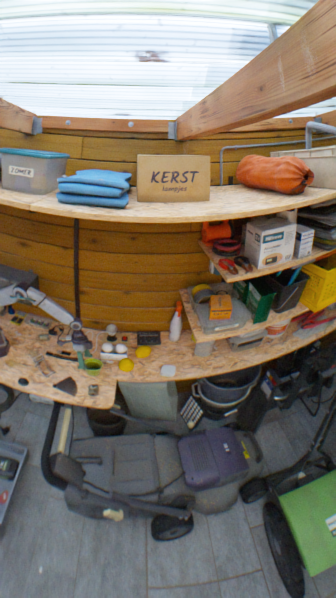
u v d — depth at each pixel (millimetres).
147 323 816
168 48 434
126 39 426
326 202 762
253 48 427
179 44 429
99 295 887
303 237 604
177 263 955
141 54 443
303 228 656
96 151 1156
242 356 443
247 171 914
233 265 632
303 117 1168
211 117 651
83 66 589
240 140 1165
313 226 727
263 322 476
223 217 546
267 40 416
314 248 612
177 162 778
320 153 708
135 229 1023
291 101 295
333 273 462
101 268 947
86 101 936
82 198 635
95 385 307
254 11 281
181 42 426
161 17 392
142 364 490
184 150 1155
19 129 994
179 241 997
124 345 590
